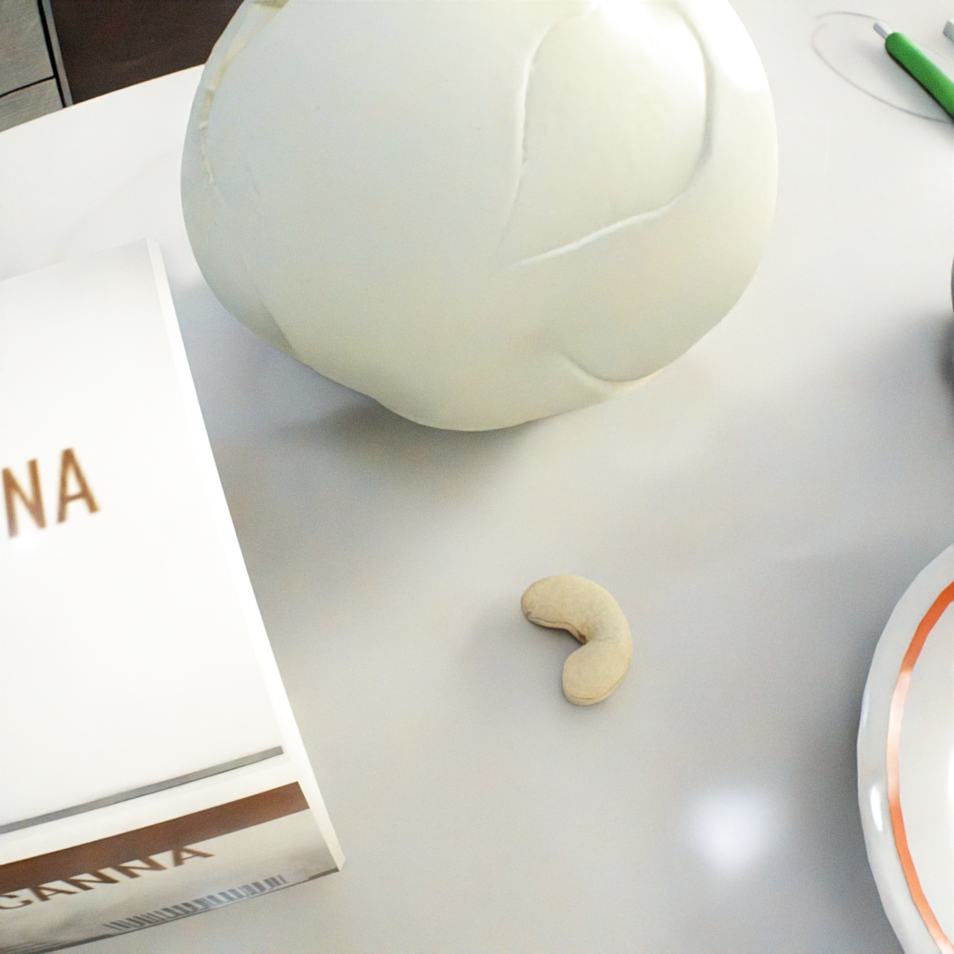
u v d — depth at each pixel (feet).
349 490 0.602
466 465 0.620
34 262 0.695
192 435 0.343
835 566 0.600
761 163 0.467
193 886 0.374
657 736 0.527
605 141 0.406
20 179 0.752
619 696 0.540
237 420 0.625
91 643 0.294
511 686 0.538
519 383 0.503
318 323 0.466
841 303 0.740
